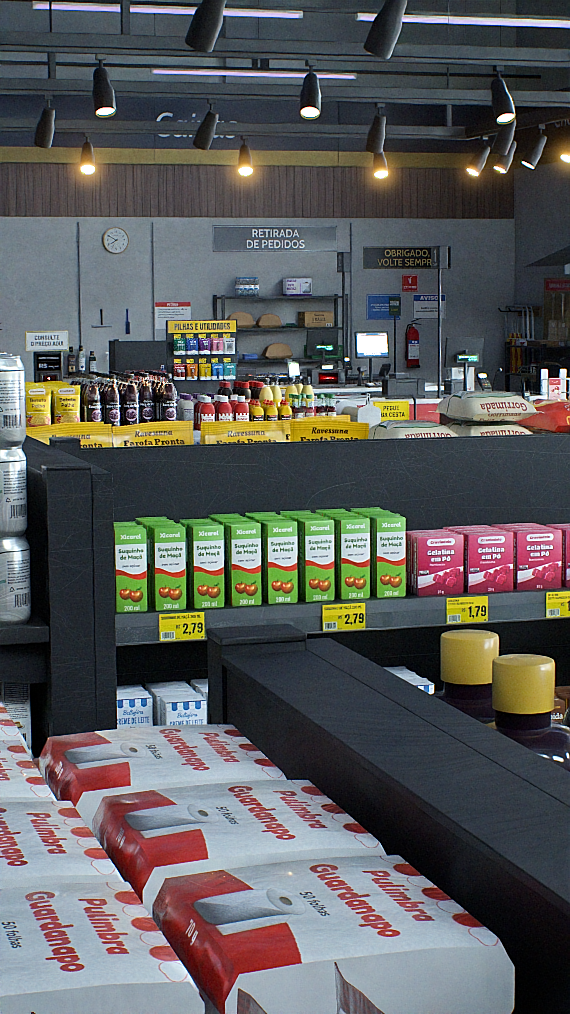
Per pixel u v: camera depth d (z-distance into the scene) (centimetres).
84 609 260.9
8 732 116.3
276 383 2020.2
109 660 262.7
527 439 327.4
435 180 2257.1
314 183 2214.8
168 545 270.8
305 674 123.2
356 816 104.2
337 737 105.8
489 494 326.5
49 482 257.5
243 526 273.8
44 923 80.2
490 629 329.3
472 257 2283.1
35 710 277.4
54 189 2129.0
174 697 276.8
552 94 915.1
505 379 2208.7
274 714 119.0
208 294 2194.7
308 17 2192.9
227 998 75.2
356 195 2231.1
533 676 116.2
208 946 78.8
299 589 280.7
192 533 272.0
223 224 2190.8
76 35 696.6
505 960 78.7
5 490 257.1
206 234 2186.3
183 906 83.2
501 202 2284.2
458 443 323.8
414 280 2264.8
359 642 322.6
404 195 2248.0
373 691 117.9
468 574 285.1
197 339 1639.9
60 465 258.9
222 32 2166.0
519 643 331.2
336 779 107.3
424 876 94.2
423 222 2260.4
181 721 274.7
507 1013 79.0
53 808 98.2
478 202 2275.7
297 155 2201.5
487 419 351.0
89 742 112.5
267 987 75.6
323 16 2197.9
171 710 274.1
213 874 86.8
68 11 2113.7
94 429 341.9
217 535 272.7
